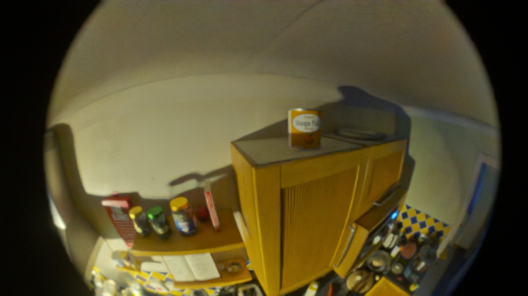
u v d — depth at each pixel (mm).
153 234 395
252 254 554
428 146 856
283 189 346
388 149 546
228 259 718
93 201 308
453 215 481
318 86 656
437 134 740
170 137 487
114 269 331
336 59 324
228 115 566
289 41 246
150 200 486
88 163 287
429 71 186
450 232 448
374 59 264
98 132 308
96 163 319
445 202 621
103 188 350
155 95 408
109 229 364
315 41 237
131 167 426
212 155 574
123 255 361
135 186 444
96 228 303
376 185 568
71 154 195
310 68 434
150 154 461
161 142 474
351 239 512
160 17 93
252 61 367
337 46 245
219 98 530
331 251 550
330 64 373
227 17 147
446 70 122
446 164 654
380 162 537
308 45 260
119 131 372
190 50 231
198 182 571
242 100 575
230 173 621
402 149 666
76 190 221
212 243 424
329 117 774
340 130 800
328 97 733
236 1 112
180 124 495
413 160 1038
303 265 485
